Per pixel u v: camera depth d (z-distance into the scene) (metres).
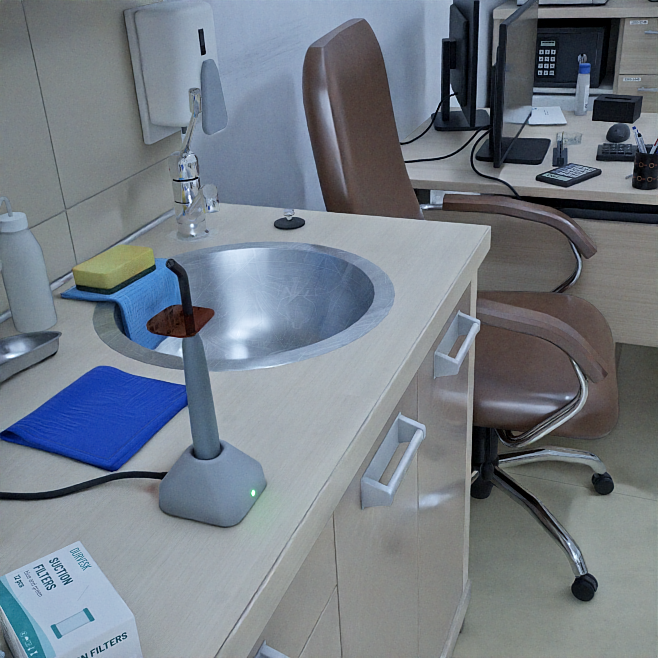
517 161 2.224
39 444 0.873
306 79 1.487
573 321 1.921
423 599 1.362
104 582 0.614
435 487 1.339
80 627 0.577
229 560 0.714
